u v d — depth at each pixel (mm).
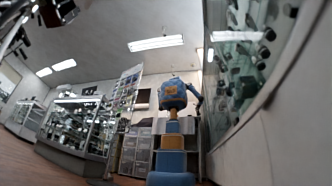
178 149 1282
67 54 2888
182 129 1883
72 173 845
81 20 2088
